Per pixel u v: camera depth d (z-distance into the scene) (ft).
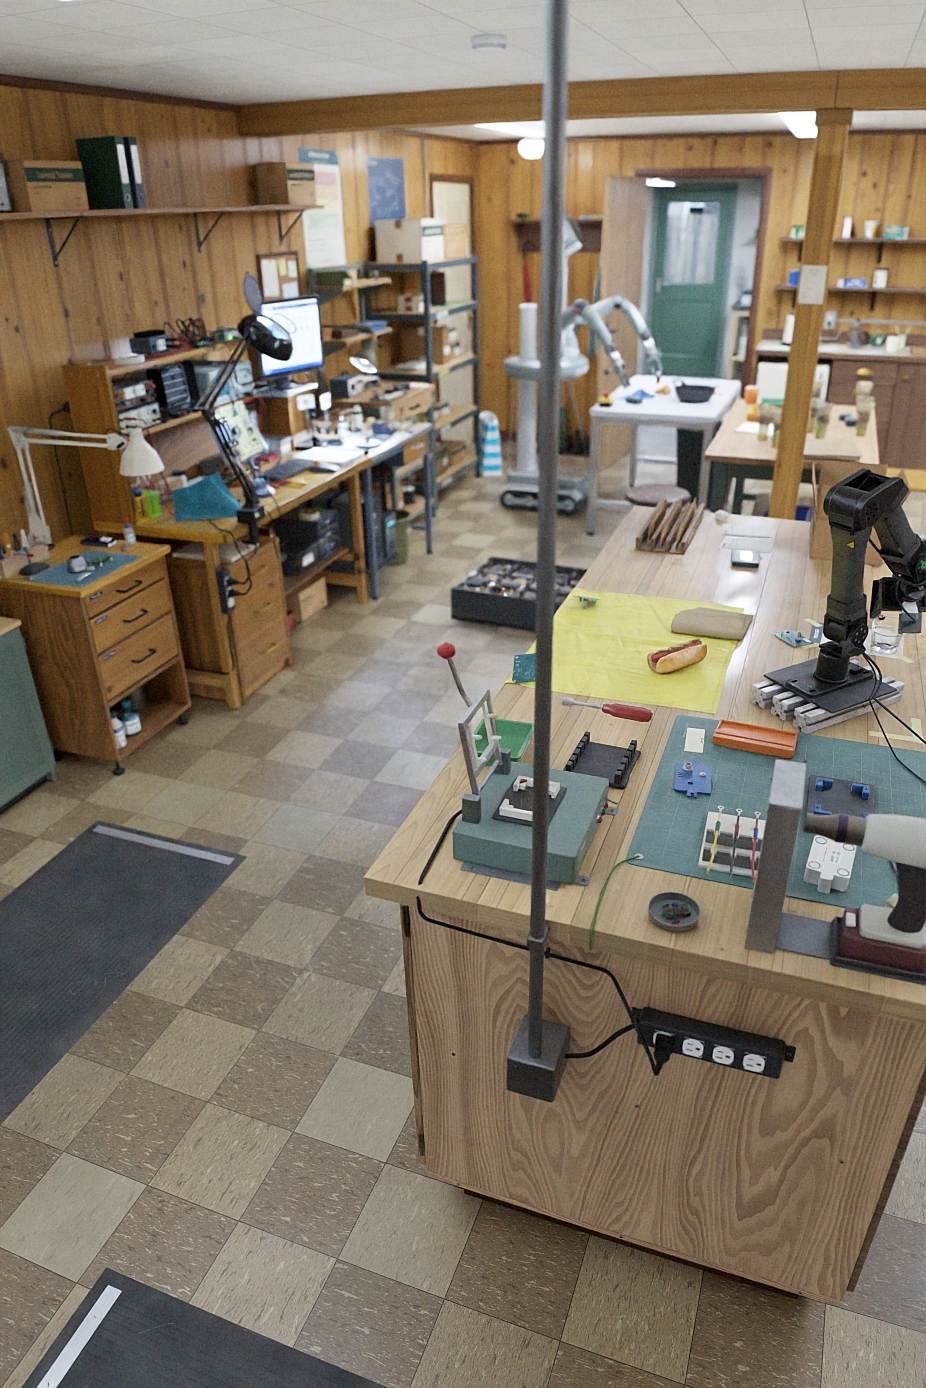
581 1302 5.638
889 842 3.815
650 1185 5.322
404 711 12.390
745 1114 4.790
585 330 24.187
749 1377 5.222
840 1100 4.518
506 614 14.656
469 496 21.374
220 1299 5.684
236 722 12.212
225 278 14.531
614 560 8.799
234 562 11.882
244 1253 5.949
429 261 18.667
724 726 5.965
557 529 19.107
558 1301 5.647
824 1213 4.929
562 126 2.781
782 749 5.616
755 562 8.547
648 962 4.541
